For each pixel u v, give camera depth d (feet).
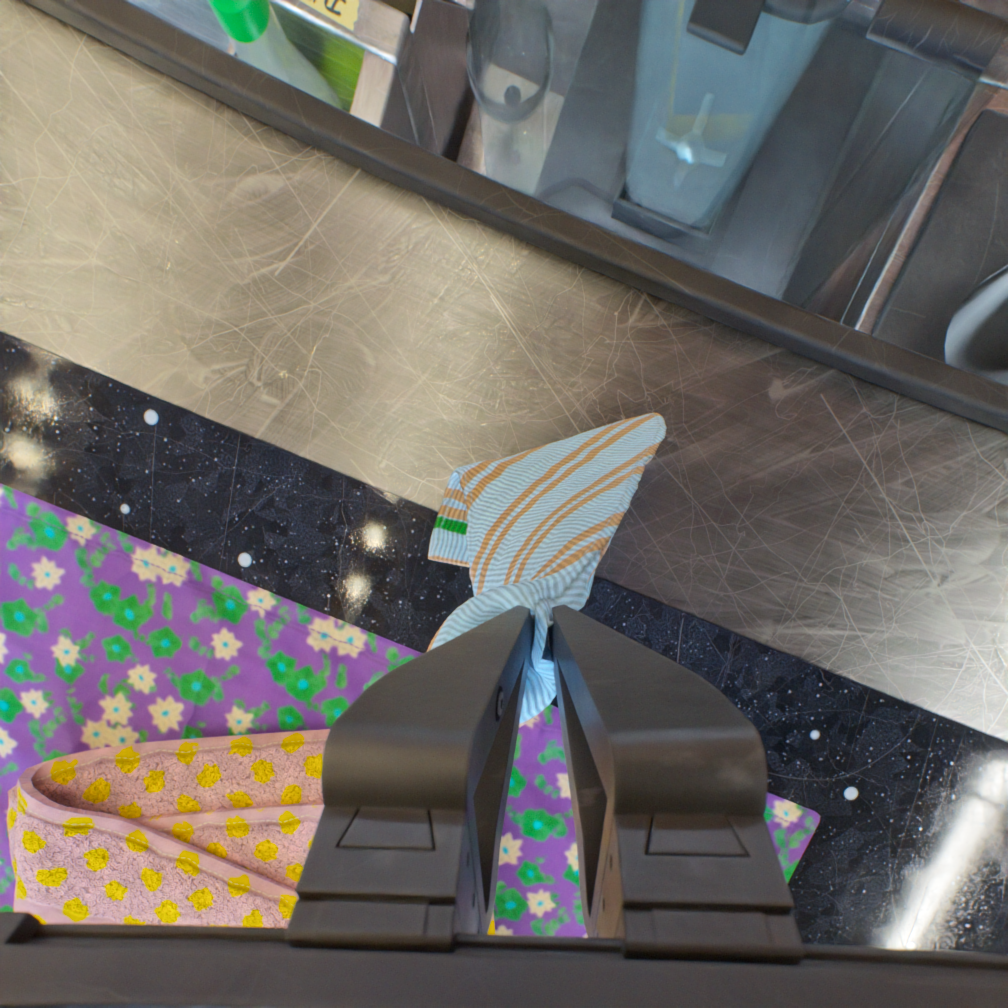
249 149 0.872
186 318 0.912
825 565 0.917
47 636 0.951
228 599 0.924
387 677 0.302
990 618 0.916
